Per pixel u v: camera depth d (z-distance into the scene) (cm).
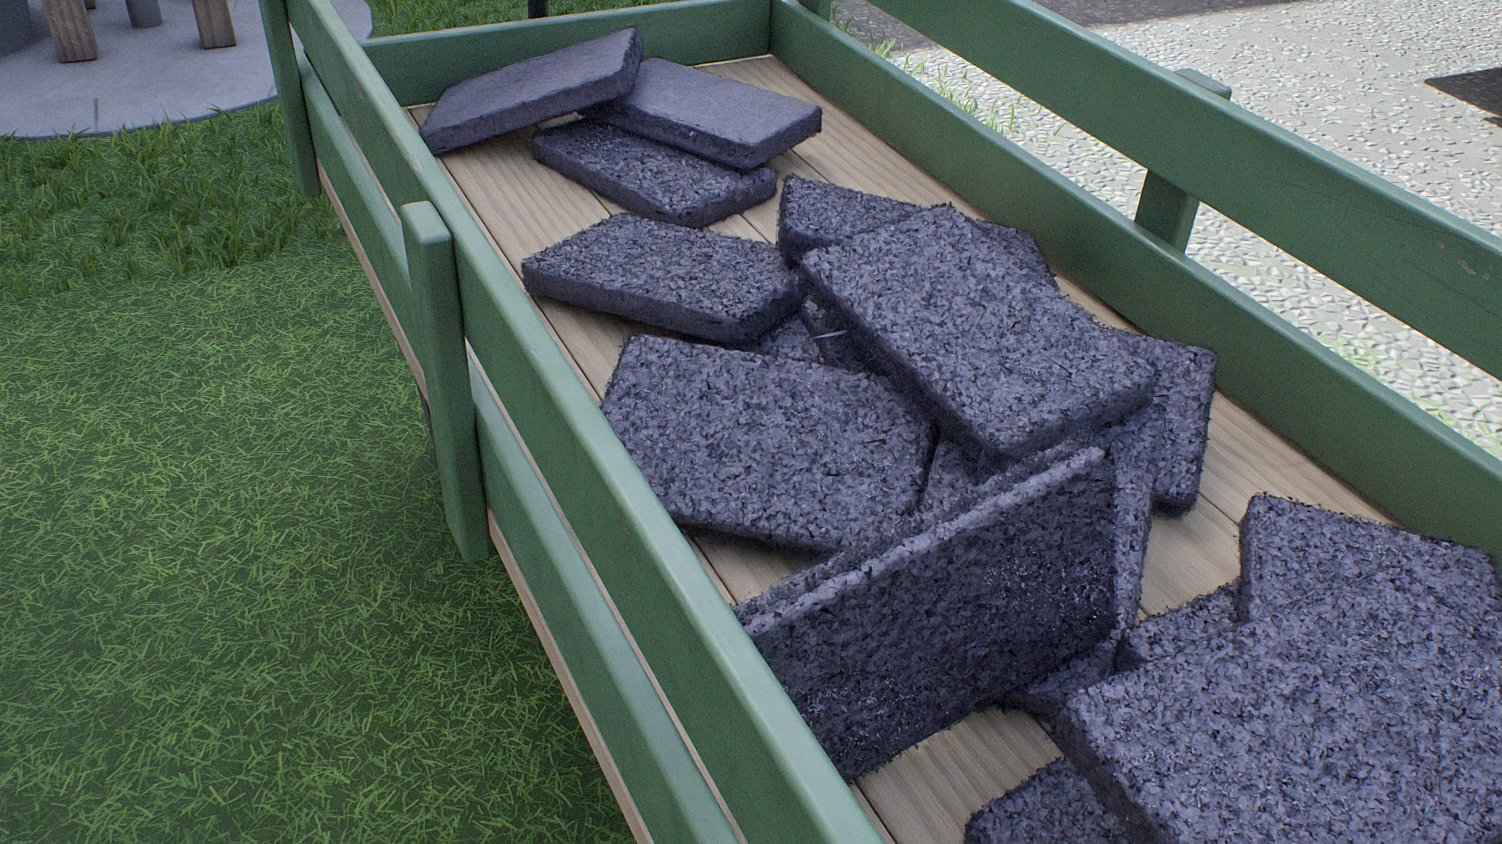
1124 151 67.4
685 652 32.4
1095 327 55.1
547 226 77.8
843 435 54.5
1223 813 34.9
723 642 30.6
